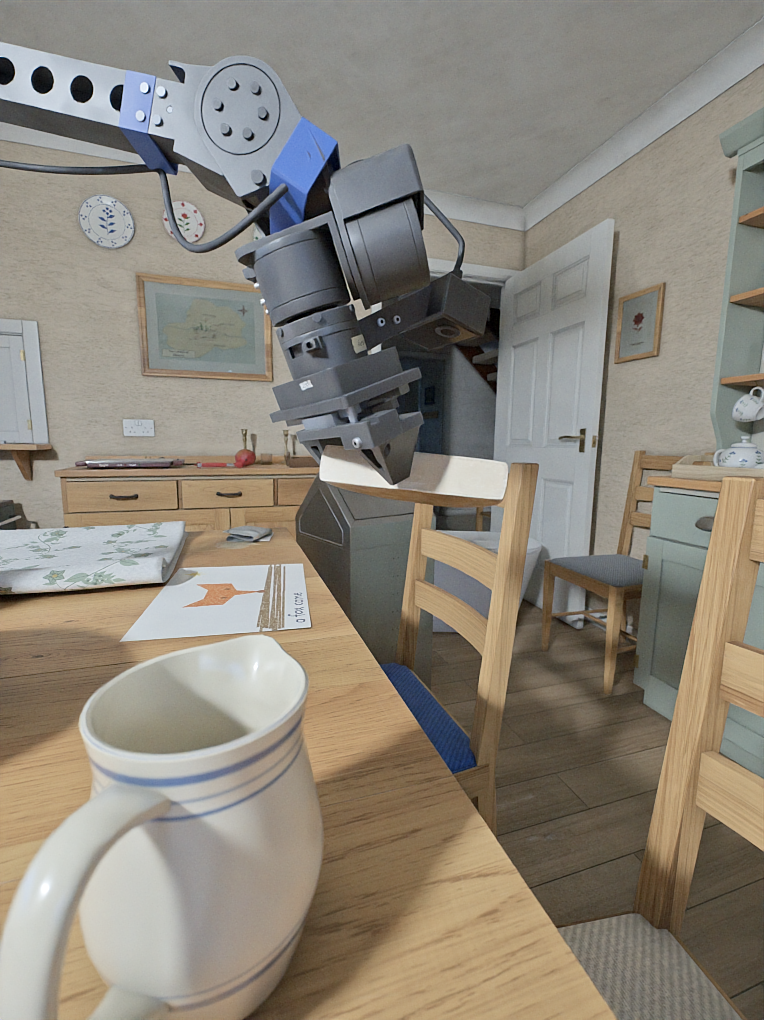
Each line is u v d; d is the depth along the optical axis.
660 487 1.583
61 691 0.407
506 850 1.104
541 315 2.601
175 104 0.288
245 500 2.187
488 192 2.650
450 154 2.303
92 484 1.980
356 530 1.164
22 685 0.416
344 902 0.223
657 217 2.049
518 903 0.224
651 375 2.107
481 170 2.436
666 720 1.629
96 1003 0.182
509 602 0.743
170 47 1.689
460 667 1.999
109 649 0.489
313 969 0.195
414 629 1.082
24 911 0.117
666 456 2.022
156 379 2.411
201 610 0.601
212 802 0.155
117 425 2.386
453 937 0.208
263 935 0.164
